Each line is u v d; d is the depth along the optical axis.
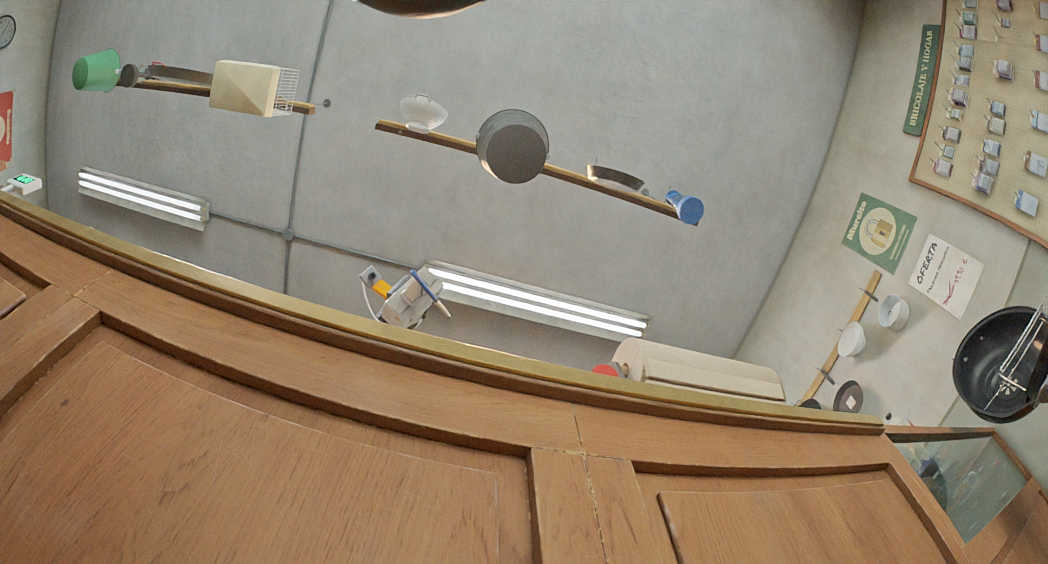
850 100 2.040
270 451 0.286
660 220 2.476
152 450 0.231
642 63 2.095
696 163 2.329
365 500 0.279
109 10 1.694
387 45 2.040
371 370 0.407
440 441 0.373
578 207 2.440
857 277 1.885
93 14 1.672
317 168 2.308
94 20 1.696
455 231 2.488
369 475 0.302
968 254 1.105
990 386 0.592
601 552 0.279
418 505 0.291
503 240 2.516
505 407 0.418
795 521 0.344
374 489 0.292
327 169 2.314
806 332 2.228
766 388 0.772
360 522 0.260
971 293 1.061
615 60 2.092
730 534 0.322
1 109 1.347
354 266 2.567
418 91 2.154
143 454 0.224
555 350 2.842
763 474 0.422
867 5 1.760
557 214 2.456
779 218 2.470
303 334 0.416
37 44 1.492
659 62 2.090
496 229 2.488
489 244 2.525
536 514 0.306
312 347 0.407
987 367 0.639
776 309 2.574
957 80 1.093
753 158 2.307
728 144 2.276
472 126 2.242
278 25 1.943
